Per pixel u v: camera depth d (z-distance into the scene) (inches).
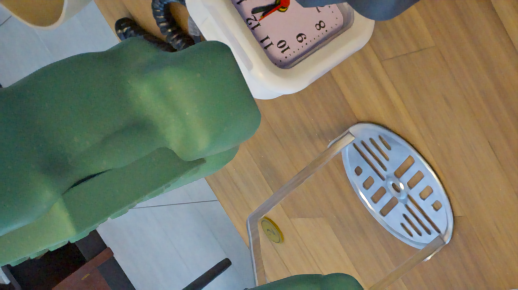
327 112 26.40
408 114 23.67
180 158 5.83
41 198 5.05
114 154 5.42
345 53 21.59
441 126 22.96
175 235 157.16
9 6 25.50
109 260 189.94
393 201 26.55
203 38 29.15
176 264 165.14
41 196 5.04
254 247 24.49
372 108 24.68
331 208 29.43
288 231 32.62
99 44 134.98
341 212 29.11
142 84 5.75
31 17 25.04
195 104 5.70
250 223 24.65
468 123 22.13
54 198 5.07
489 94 20.99
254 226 24.65
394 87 23.45
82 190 5.21
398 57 22.63
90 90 5.49
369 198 27.29
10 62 168.86
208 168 6.07
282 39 21.63
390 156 25.25
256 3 21.45
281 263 34.58
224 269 145.30
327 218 30.00
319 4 17.73
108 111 5.55
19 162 5.00
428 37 21.39
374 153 25.85
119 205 5.38
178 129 5.75
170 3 29.39
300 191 30.29
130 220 169.82
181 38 29.48
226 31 20.64
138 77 5.76
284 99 27.71
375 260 29.28
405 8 17.90
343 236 29.91
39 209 5.07
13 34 159.23
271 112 28.72
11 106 5.06
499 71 20.31
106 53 5.74
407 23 21.65
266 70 20.80
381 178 26.26
